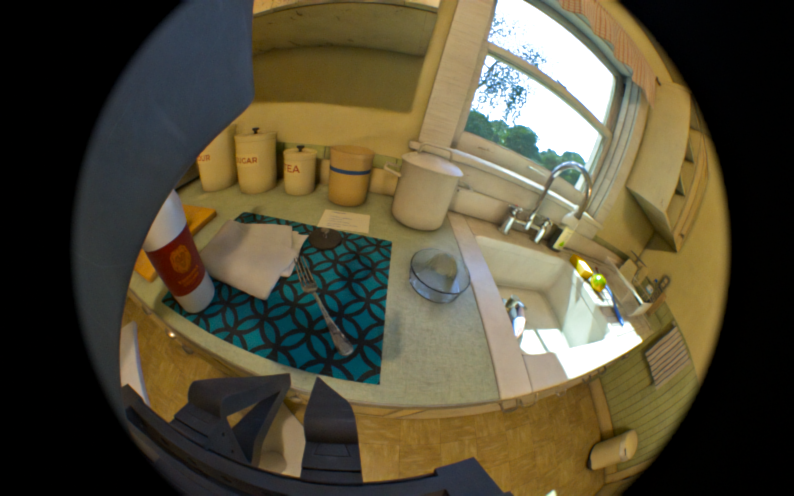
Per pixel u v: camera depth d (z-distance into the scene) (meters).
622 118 0.378
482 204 0.669
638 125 0.310
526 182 0.600
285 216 0.441
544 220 0.639
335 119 0.523
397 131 0.552
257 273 0.266
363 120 0.529
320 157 0.602
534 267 0.688
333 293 0.306
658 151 0.263
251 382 0.066
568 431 0.653
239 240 0.312
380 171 0.619
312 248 0.376
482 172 0.606
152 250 0.102
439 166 0.425
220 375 0.642
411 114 0.516
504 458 0.592
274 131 0.476
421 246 0.473
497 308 0.362
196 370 0.574
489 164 0.603
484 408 0.549
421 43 0.297
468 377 0.238
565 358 0.276
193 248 0.171
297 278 0.309
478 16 0.267
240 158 0.415
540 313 0.653
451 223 0.618
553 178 0.523
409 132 0.553
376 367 0.227
